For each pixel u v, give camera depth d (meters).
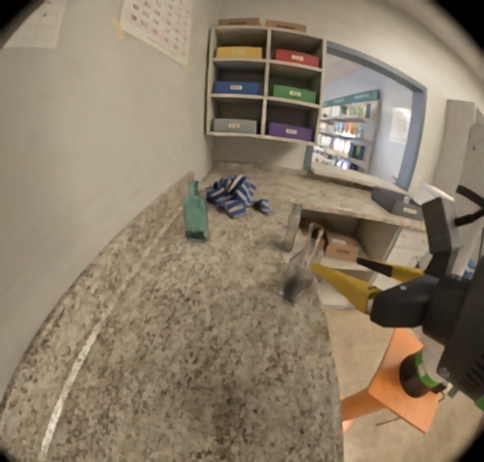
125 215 0.398
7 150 0.094
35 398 0.097
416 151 0.932
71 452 0.077
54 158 0.177
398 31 0.395
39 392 0.109
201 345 0.284
